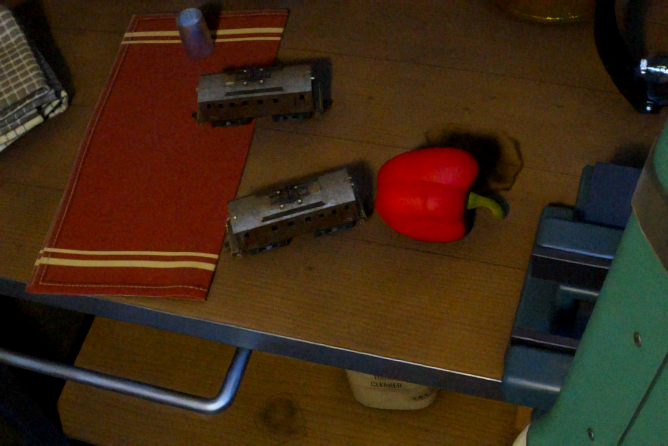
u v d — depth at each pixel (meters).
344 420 1.602
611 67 0.889
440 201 0.842
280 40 1.050
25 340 1.713
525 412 1.349
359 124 0.977
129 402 1.672
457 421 1.574
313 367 1.657
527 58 0.992
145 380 1.689
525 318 0.829
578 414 0.309
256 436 1.610
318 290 0.890
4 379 1.462
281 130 0.988
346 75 1.012
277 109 0.964
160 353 1.711
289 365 1.665
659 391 0.255
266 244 0.897
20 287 0.959
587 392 0.299
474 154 0.939
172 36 1.076
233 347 1.696
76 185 0.987
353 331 0.865
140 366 1.704
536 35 1.006
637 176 0.784
